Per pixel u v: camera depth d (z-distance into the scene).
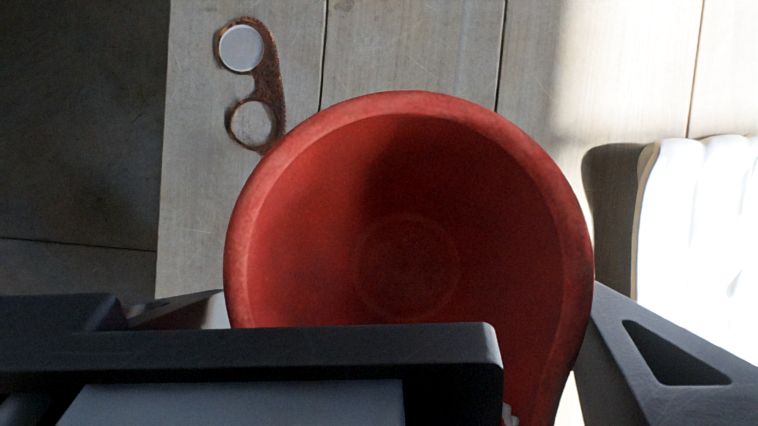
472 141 0.111
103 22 1.246
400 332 0.063
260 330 0.066
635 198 0.431
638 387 0.083
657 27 0.421
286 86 0.438
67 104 1.262
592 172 0.431
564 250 0.103
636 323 0.099
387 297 0.125
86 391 0.062
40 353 0.065
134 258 1.282
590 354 0.103
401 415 0.056
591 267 0.102
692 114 0.424
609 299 0.106
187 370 0.061
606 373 0.094
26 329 0.070
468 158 0.115
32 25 1.255
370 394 0.058
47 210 1.284
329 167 0.119
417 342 0.061
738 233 0.407
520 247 0.114
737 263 0.408
